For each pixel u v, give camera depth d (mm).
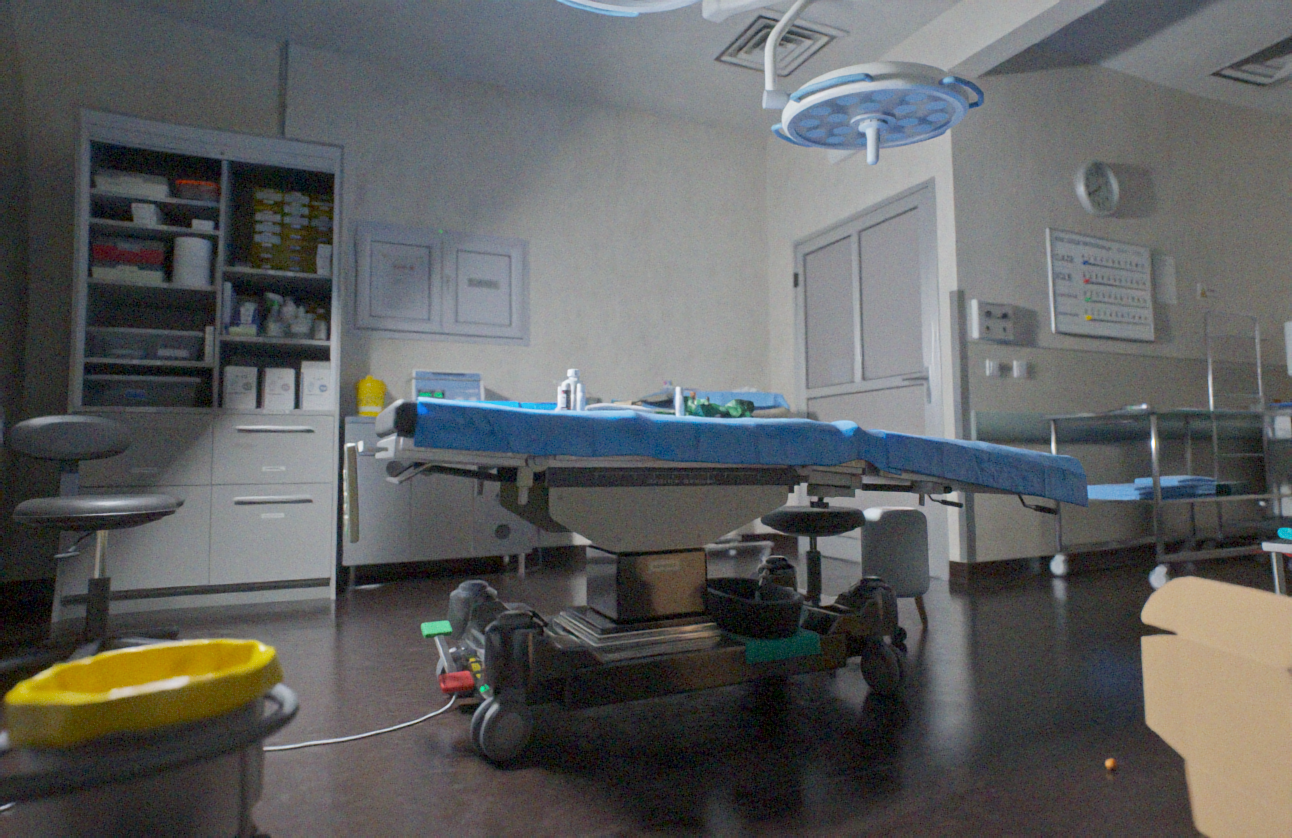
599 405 1926
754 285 5373
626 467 1776
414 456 1593
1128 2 3883
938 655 2397
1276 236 5161
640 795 1424
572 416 1721
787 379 5188
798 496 5023
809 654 1924
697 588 1977
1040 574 3941
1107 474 4239
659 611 1927
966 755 1588
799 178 5122
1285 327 4713
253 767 1009
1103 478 4221
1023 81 4182
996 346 3935
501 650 1595
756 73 4548
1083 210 4318
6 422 3424
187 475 3289
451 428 1599
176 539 3253
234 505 3358
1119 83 4557
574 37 4168
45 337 3628
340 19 3954
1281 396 5053
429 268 4397
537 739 1716
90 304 3335
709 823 1310
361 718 1864
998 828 1271
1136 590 3457
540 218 4728
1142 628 2705
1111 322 4322
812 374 4949
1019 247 4065
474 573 4232
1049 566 3981
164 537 3235
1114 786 1427
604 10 2104
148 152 3664
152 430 3245
